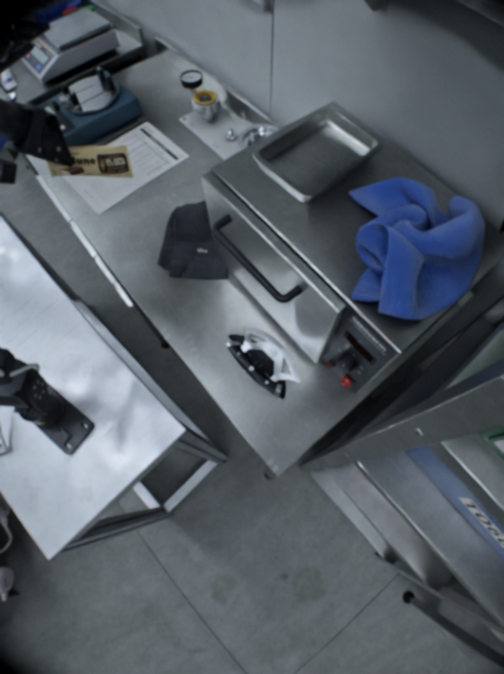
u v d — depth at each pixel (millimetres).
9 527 1398
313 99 817
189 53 1068
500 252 563
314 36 690
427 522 648
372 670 1261
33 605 1295
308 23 677
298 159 612
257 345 771
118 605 1319
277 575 1384
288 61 792
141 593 1340
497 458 352
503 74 475
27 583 1324
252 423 723
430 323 514
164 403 1473
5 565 1342
